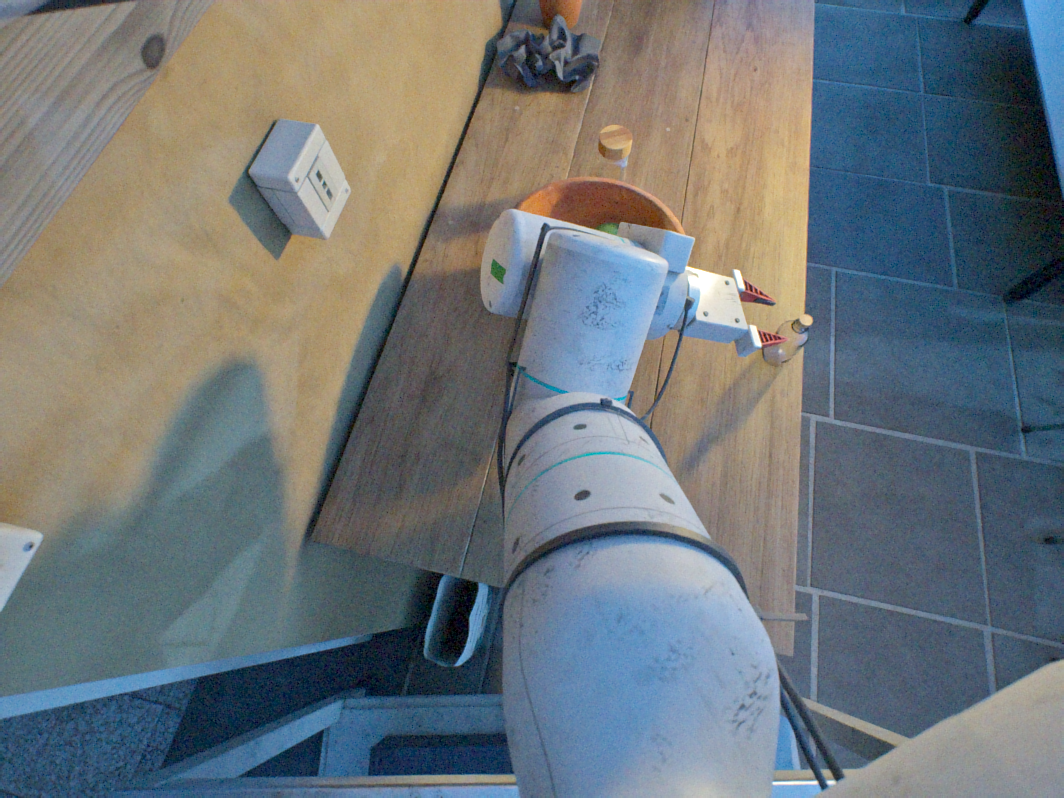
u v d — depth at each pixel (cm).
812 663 133.0
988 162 197.2
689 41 100.0
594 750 15.4
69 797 124.5
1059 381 161.7
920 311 172.3
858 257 181.3
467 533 64.6
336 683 132.9
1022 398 159.8
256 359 50.2
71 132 28.0
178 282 39.6
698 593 17.8
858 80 215.8
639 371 72.9
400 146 70.6
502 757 99.4
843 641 134.6
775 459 67.6
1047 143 200.4
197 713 130.8
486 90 95.7
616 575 18.2
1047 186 192.0
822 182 194.8
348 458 68.7
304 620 70.1
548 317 40.3
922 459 152.9
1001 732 10.7
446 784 58.4
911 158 198.6
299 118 49.2
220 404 46.6
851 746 81.6
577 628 17.3
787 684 20.9
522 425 34.5
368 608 93.5
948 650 133.2
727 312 57.7
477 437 69.5
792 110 92.3
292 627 67.2
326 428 66.0
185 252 39.6
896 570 141.1
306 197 46.0
